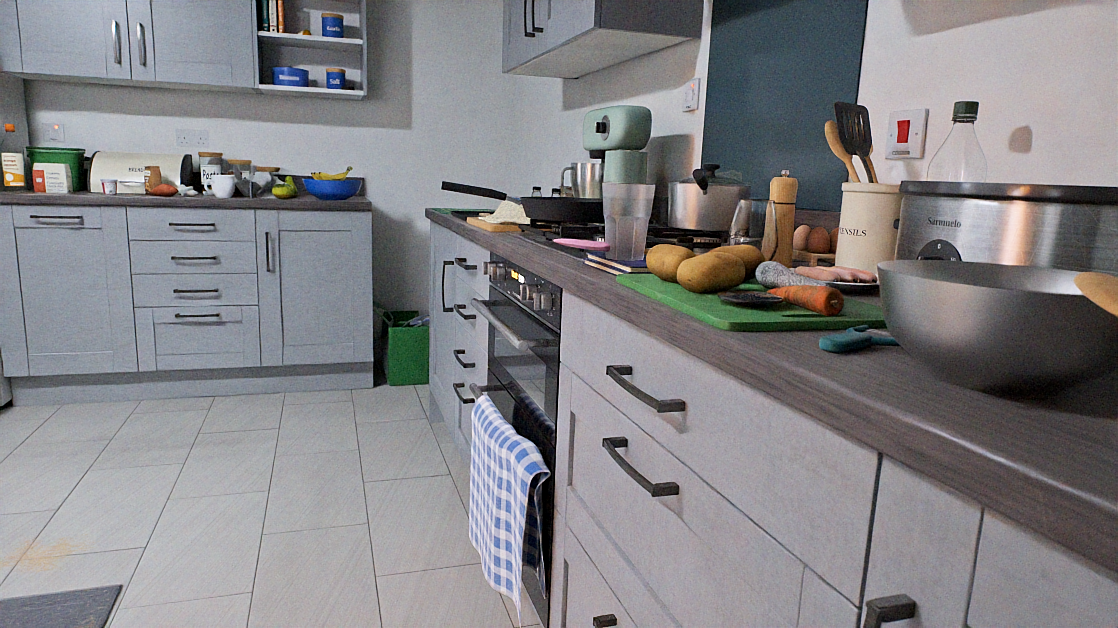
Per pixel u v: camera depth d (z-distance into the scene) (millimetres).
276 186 3205
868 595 581
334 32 3445
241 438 2829
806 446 652
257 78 3288
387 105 3781
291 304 3284
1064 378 532
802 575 663
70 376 3120
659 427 940
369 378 3507
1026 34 1079
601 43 2132
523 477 1375
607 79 2657
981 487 453
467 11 3808
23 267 2946
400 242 3938
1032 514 421
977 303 525
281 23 3343
